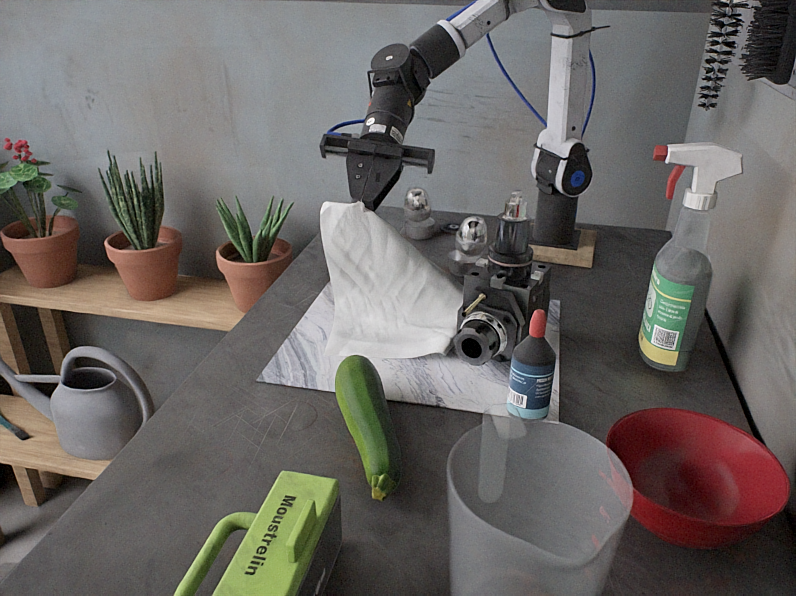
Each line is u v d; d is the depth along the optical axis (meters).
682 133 1.237
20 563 0.530
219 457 0.647
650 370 0.798
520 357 0.665
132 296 1.497
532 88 1.257
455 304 0.885
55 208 1.624
